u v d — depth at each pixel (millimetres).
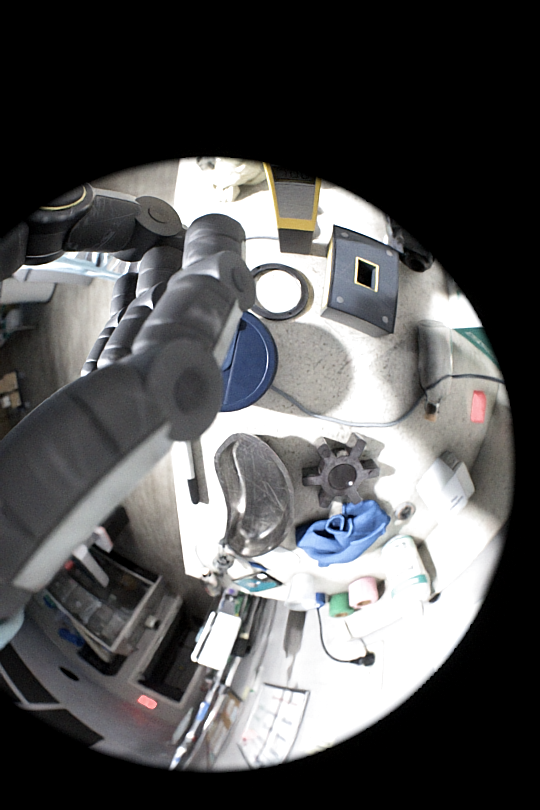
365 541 168
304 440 195
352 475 171
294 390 174
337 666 223
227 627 451
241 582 382
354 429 165
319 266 94
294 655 461
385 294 64
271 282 123
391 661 101
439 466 116
